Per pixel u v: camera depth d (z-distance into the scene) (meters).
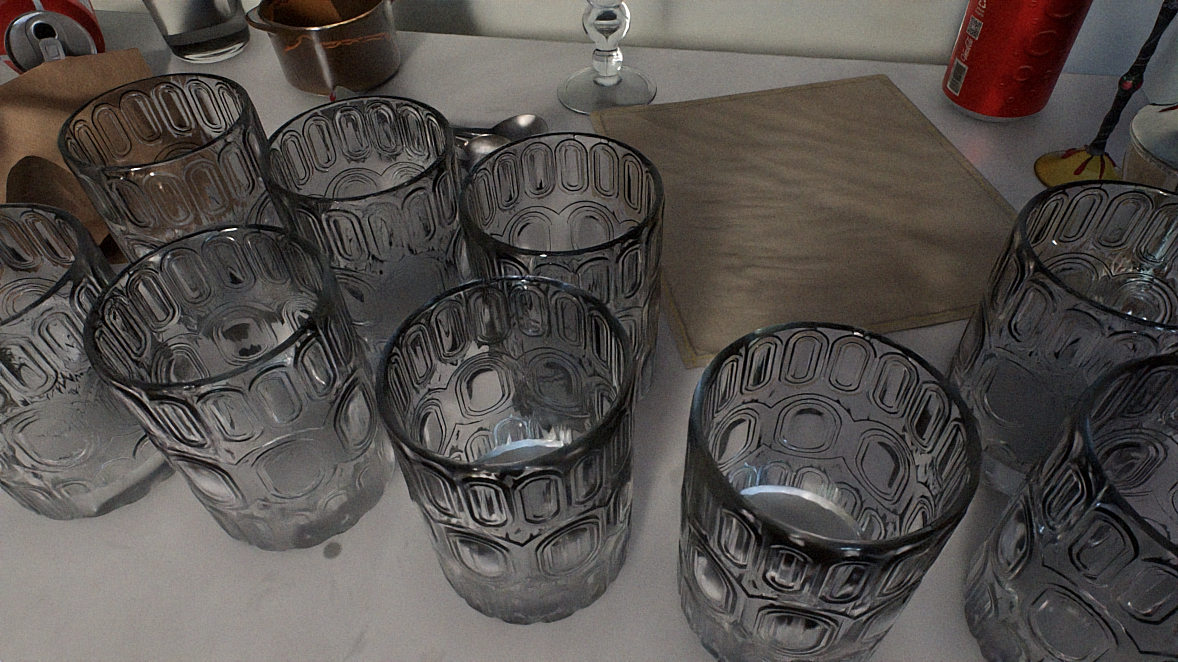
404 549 0.307
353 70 0.535
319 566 0.303
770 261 0.416
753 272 0.410
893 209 0.442
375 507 0.321
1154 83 0.646
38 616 0.293
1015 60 0.466
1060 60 0.469
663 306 0.395
